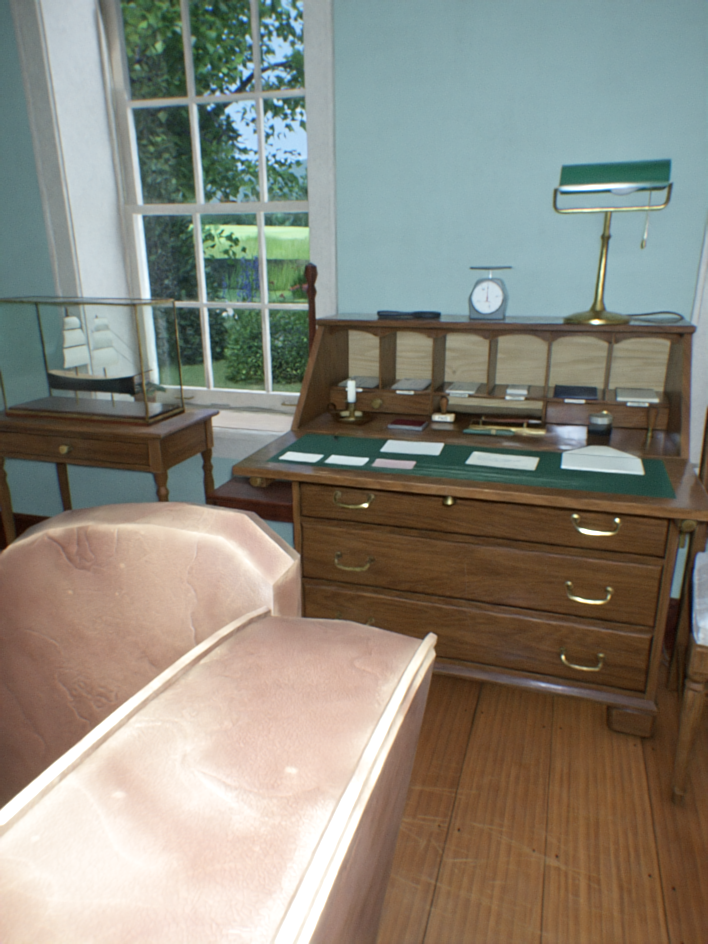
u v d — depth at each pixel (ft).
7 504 7.652
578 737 5.825
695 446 6.442
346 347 7.053
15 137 7.699
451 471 4.798
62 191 7.660
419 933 4.175
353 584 6.265
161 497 6.948
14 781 1.668
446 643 6.142
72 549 1.363
